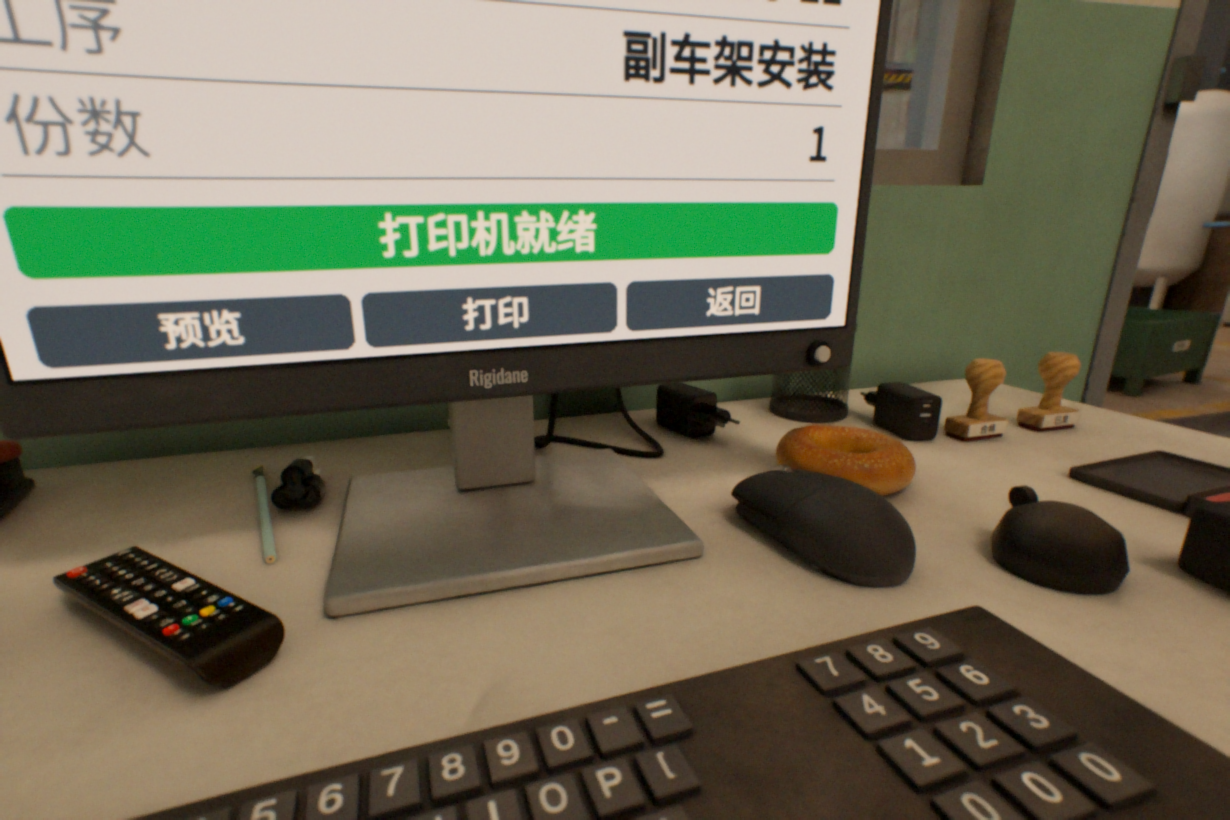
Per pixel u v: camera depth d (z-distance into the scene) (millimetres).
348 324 355
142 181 310
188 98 306
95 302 319
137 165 307
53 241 307
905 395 573
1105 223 826
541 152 358
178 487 497
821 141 404
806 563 368
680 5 357
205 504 464
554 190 366
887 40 399
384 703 264
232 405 351
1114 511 428
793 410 668
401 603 330
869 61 397
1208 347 3677
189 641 277
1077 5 723
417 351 370
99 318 321
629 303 399
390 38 322
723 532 409
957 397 718
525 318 383
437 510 421
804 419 634
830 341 450
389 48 323
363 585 331
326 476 515
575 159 365
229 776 229
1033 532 343
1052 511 347
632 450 548
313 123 323
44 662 294
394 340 365
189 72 303
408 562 354
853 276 440
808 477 394
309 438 621
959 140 766
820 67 390
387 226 347
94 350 324
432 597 334
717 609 326
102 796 222
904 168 755
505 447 449
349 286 350
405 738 245
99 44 291
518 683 274
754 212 405
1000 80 723
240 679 276
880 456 445
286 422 610
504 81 342
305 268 341
